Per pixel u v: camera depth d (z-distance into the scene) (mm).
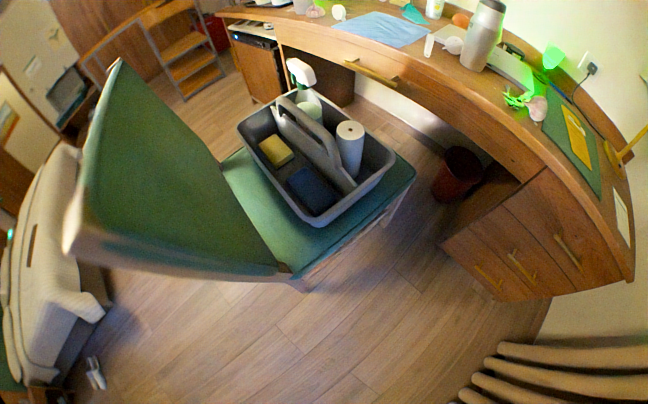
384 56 446
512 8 339
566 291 343
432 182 1031
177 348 750
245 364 736
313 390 679
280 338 796
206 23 1551
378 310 831
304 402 650
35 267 340
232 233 267
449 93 391
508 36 425
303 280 717
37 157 1570
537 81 375
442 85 390
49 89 885
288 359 751
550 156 259
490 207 523
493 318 736
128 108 167
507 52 425
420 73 411
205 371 706
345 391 670
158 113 261
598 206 194
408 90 474
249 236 328
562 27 231
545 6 231
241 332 807
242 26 847
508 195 439
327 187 521
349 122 438
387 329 789
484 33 268
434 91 418
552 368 301
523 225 425
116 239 92
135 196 121
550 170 281
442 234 929
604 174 223
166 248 136
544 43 332
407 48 399
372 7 571
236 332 807
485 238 585
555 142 266
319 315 838
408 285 868
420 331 768
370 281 891
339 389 677
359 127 430
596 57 178
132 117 167
